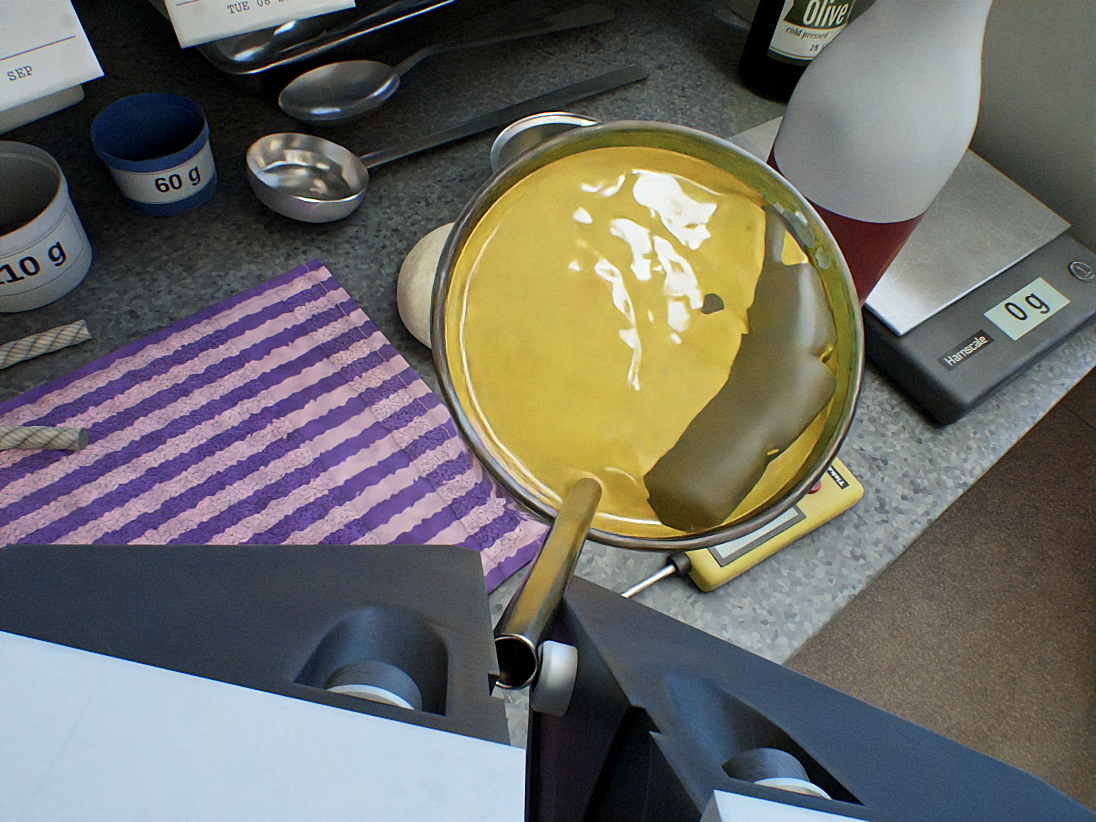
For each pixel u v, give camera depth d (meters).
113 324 0.453
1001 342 0.471
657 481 0.132
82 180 0.514
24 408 0.413
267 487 0.401
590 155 0.144
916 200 0.351
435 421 0.432
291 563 0.064
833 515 0.415
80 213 0.498
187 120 0.509
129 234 0.492
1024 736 1.252
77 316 0.454
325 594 0.057
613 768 0.052
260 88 0.561
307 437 0.419
